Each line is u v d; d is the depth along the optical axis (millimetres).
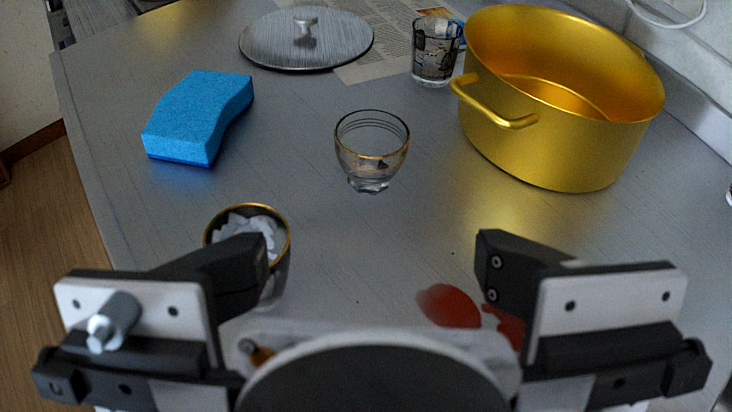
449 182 383
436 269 329
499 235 169
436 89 466
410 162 396
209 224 270
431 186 380
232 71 477
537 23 442
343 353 75
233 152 397
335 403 63
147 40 528
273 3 587
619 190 388
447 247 342
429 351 76
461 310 308
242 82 418
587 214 367
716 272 331
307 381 70
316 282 319
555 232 354
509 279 154
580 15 520
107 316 93
